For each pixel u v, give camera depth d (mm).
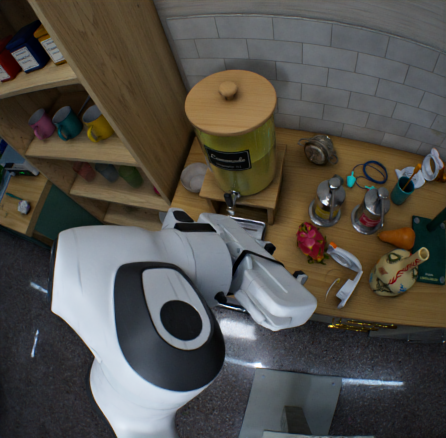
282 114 930
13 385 1647
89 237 229
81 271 206
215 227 376
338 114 844
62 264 202
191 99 560
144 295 194
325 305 745
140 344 172
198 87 572
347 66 660
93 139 808
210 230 331
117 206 1574
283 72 759
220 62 785
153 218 1502
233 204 696
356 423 1234
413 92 637
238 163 604
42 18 338
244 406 1420
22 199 1108
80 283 201
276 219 869
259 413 1376
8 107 807
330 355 1449
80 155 864
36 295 1929
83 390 1586
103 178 1239
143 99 710
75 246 216
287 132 984
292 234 842
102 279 209
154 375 167
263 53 713
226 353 1568
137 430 213
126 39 570
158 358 170
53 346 1744
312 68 711
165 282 214
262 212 886
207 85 569
